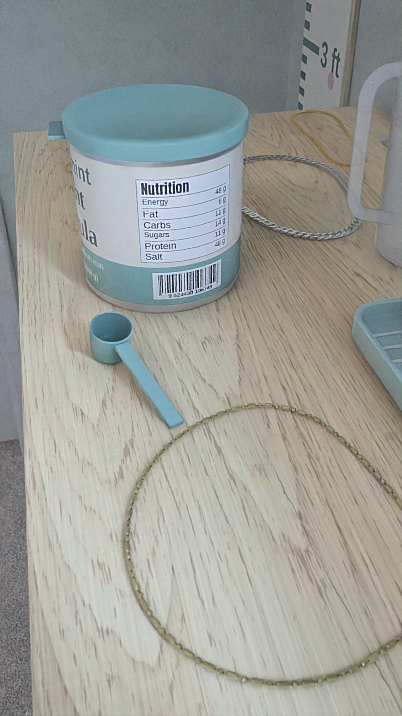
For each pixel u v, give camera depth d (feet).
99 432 1.340
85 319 1.650
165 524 1.162
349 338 1.585
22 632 4.197
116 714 0.913
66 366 1.505
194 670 0.960
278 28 3.870
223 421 1.364
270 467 1.266
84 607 1.039
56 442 1.319
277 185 2.267
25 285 1.774
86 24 3.636
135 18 3.672
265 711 0.916
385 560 1.104
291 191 2.229
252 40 3.877
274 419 1.368
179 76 3.904
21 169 2.380
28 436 1.332
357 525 1.160
